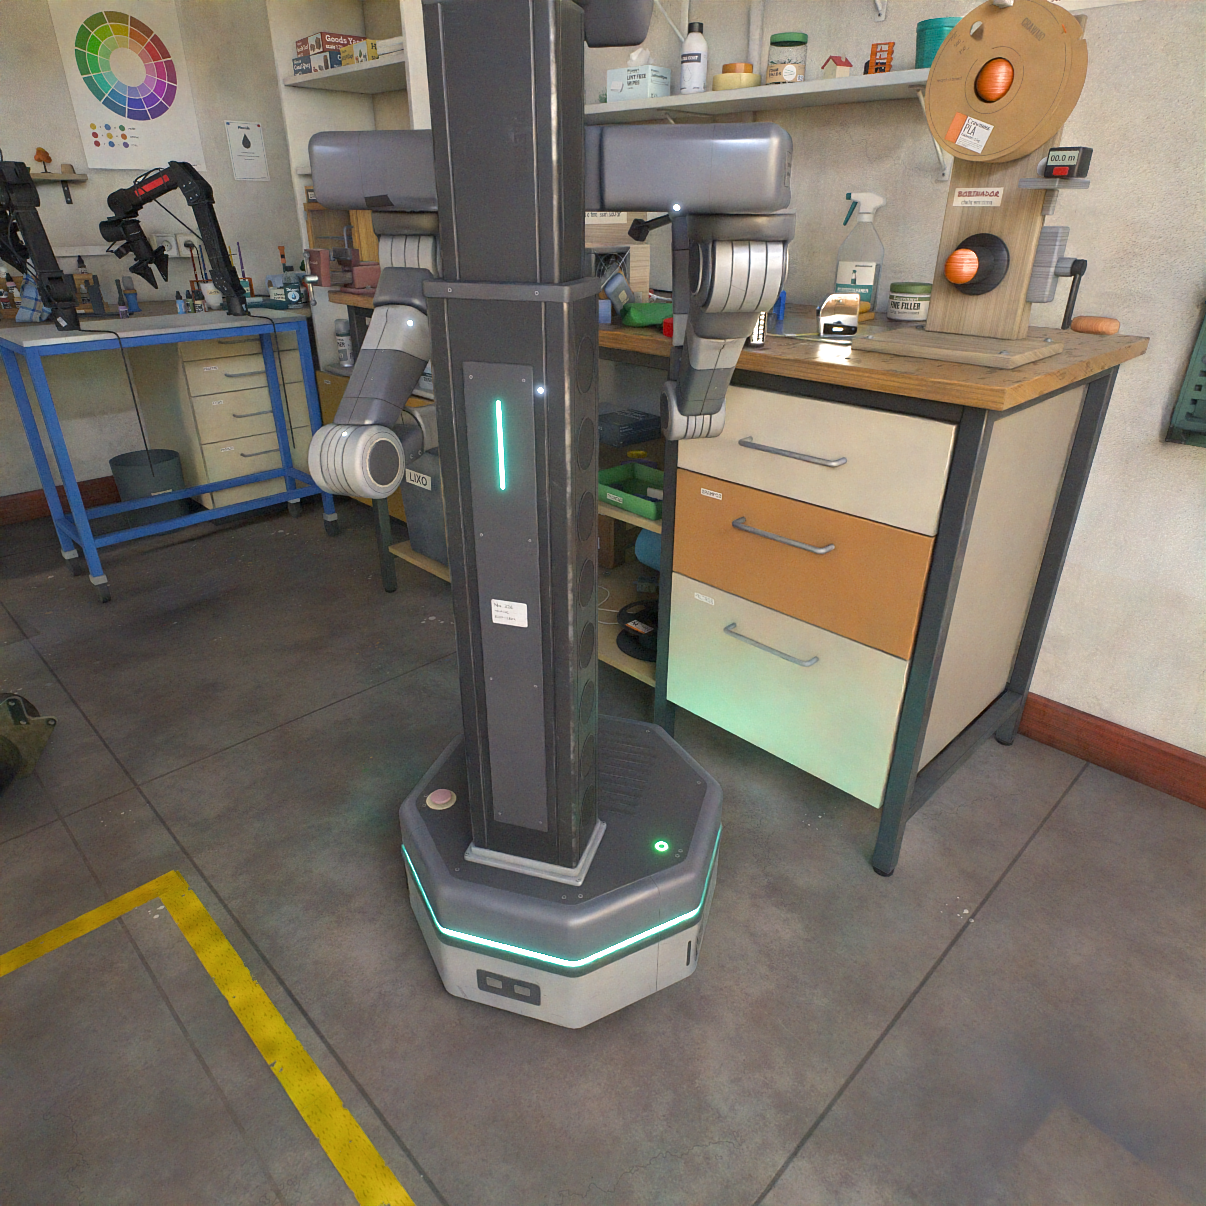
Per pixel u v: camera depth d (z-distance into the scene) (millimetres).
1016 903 1436
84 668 2145
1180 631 1606
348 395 1021
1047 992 1274
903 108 1670
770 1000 1259
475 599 993
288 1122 1088
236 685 2073
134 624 2371
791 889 1463
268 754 1814
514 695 1036
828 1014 1237
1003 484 1361
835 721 1450
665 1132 1079
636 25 893
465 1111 1102
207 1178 1025
